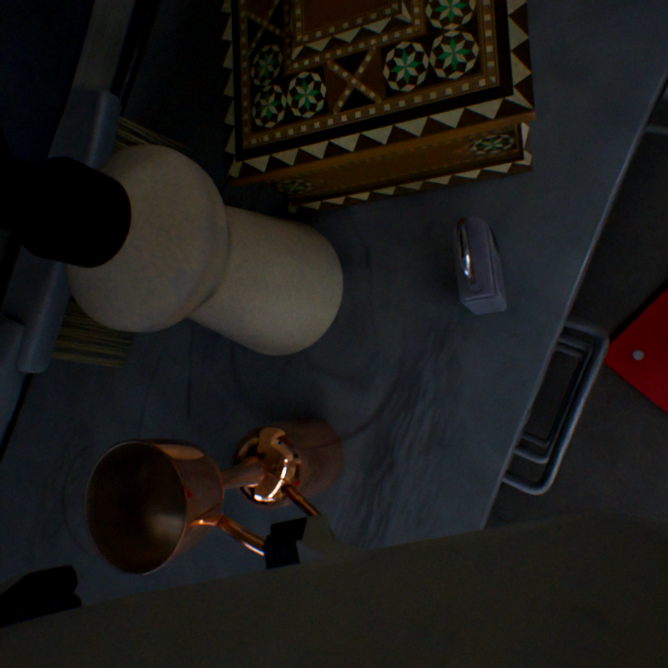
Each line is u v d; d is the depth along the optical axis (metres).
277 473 0.234
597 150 0.248
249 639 0.071
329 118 0.228
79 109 0.296
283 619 0.074
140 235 0.170
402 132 0.218
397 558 0.084
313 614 0.073
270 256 0.226
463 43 0.207
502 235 0.261
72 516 0.348
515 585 0.071
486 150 0.245
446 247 0.271
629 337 1.040
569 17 0.259
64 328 0.314
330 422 0.286
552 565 0.074
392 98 0.217
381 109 0.220
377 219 0.287
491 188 0.265
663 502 1.006
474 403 0.258
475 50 0.205
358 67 0.221
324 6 0.223
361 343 0.283
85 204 0.154
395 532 0.267
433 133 0.213
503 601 0.068
